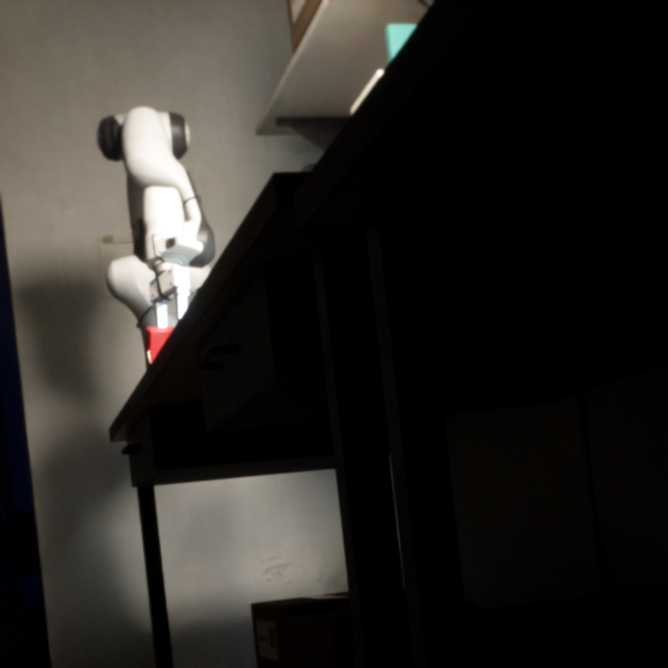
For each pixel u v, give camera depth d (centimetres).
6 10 402.2
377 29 260.1
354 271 117.1
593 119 84.2
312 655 243.2
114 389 406.2
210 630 411.3
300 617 251.4
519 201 103.4
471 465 268.6
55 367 401.3
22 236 400.3
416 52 73.5
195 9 419.1
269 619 281.5
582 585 222.2
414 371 99.2
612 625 131.8
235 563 414.6
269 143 424.1
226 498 414.7
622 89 78.9
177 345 178.7
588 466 214.1
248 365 144.3
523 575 247.4
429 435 99.3
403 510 100.3
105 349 405.9
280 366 131.3
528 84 76.0
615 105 81.9
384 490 117.0
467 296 137.4
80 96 407.4
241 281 139.8
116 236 408.5
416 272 99.6
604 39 70.3
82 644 399.8
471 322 137.4
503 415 248.9
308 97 294.6
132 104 411.9
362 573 116.0
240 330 146.7
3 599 636.2
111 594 403.0
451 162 90.2
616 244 105.8
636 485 199.6
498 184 97.5
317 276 118.7
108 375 405.8
